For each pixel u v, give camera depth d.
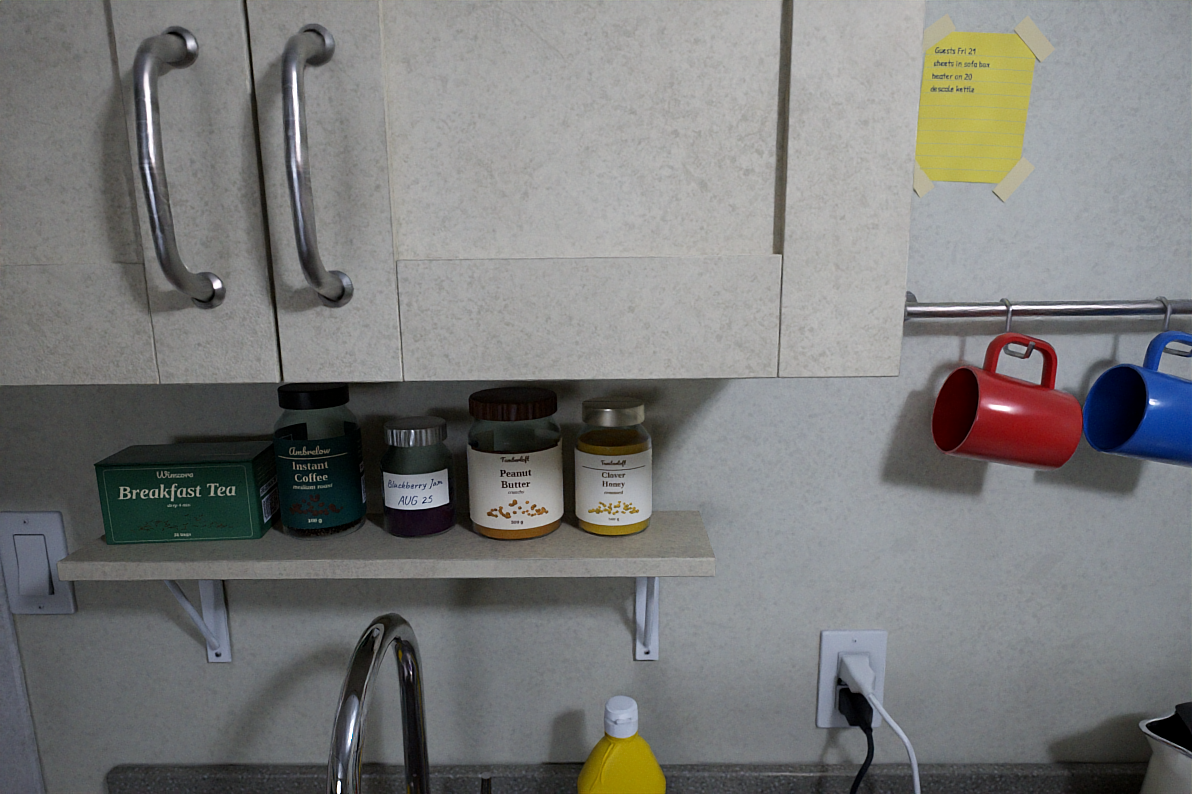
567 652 0.837
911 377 0.770
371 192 0.428
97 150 0.433
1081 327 0.757
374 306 0.441
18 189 0.438
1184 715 0.720
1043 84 0.711
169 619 0.835
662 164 0.431
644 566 0.653
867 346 0.442
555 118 0.426
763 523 0.804
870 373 0.446
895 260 0.432
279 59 0.414
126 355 0.449
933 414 0.729
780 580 0.817
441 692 0.849
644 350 0.445
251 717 0.859
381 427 0.787
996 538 0.804
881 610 0.822
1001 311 0.697
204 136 0.423
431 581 0.822
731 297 0.438
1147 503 0.794
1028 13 0.699
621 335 0.443
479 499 0.687
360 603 0.828
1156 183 0.728
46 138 0.432
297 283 0.439
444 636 0.835
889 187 0.424
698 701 0.847
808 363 0.445
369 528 0.727
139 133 0.380
